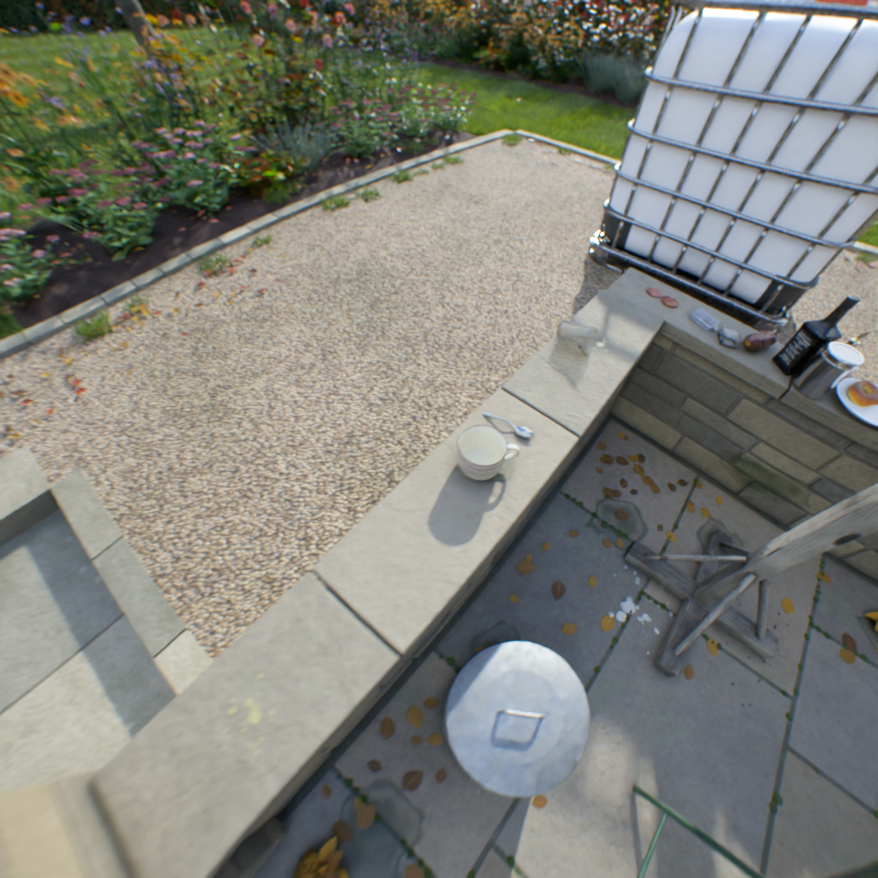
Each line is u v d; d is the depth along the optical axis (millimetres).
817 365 1078
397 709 1120
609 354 1201
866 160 1435
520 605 1312
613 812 969
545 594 1334
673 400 1521
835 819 970
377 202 2774
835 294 2379
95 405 1624
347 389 1701
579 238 2564
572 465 1636
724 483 1579
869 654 1207
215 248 2348
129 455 1480
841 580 1355
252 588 1216
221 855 532
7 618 1198
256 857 750
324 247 2380
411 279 2183
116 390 1677
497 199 2868
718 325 1328
